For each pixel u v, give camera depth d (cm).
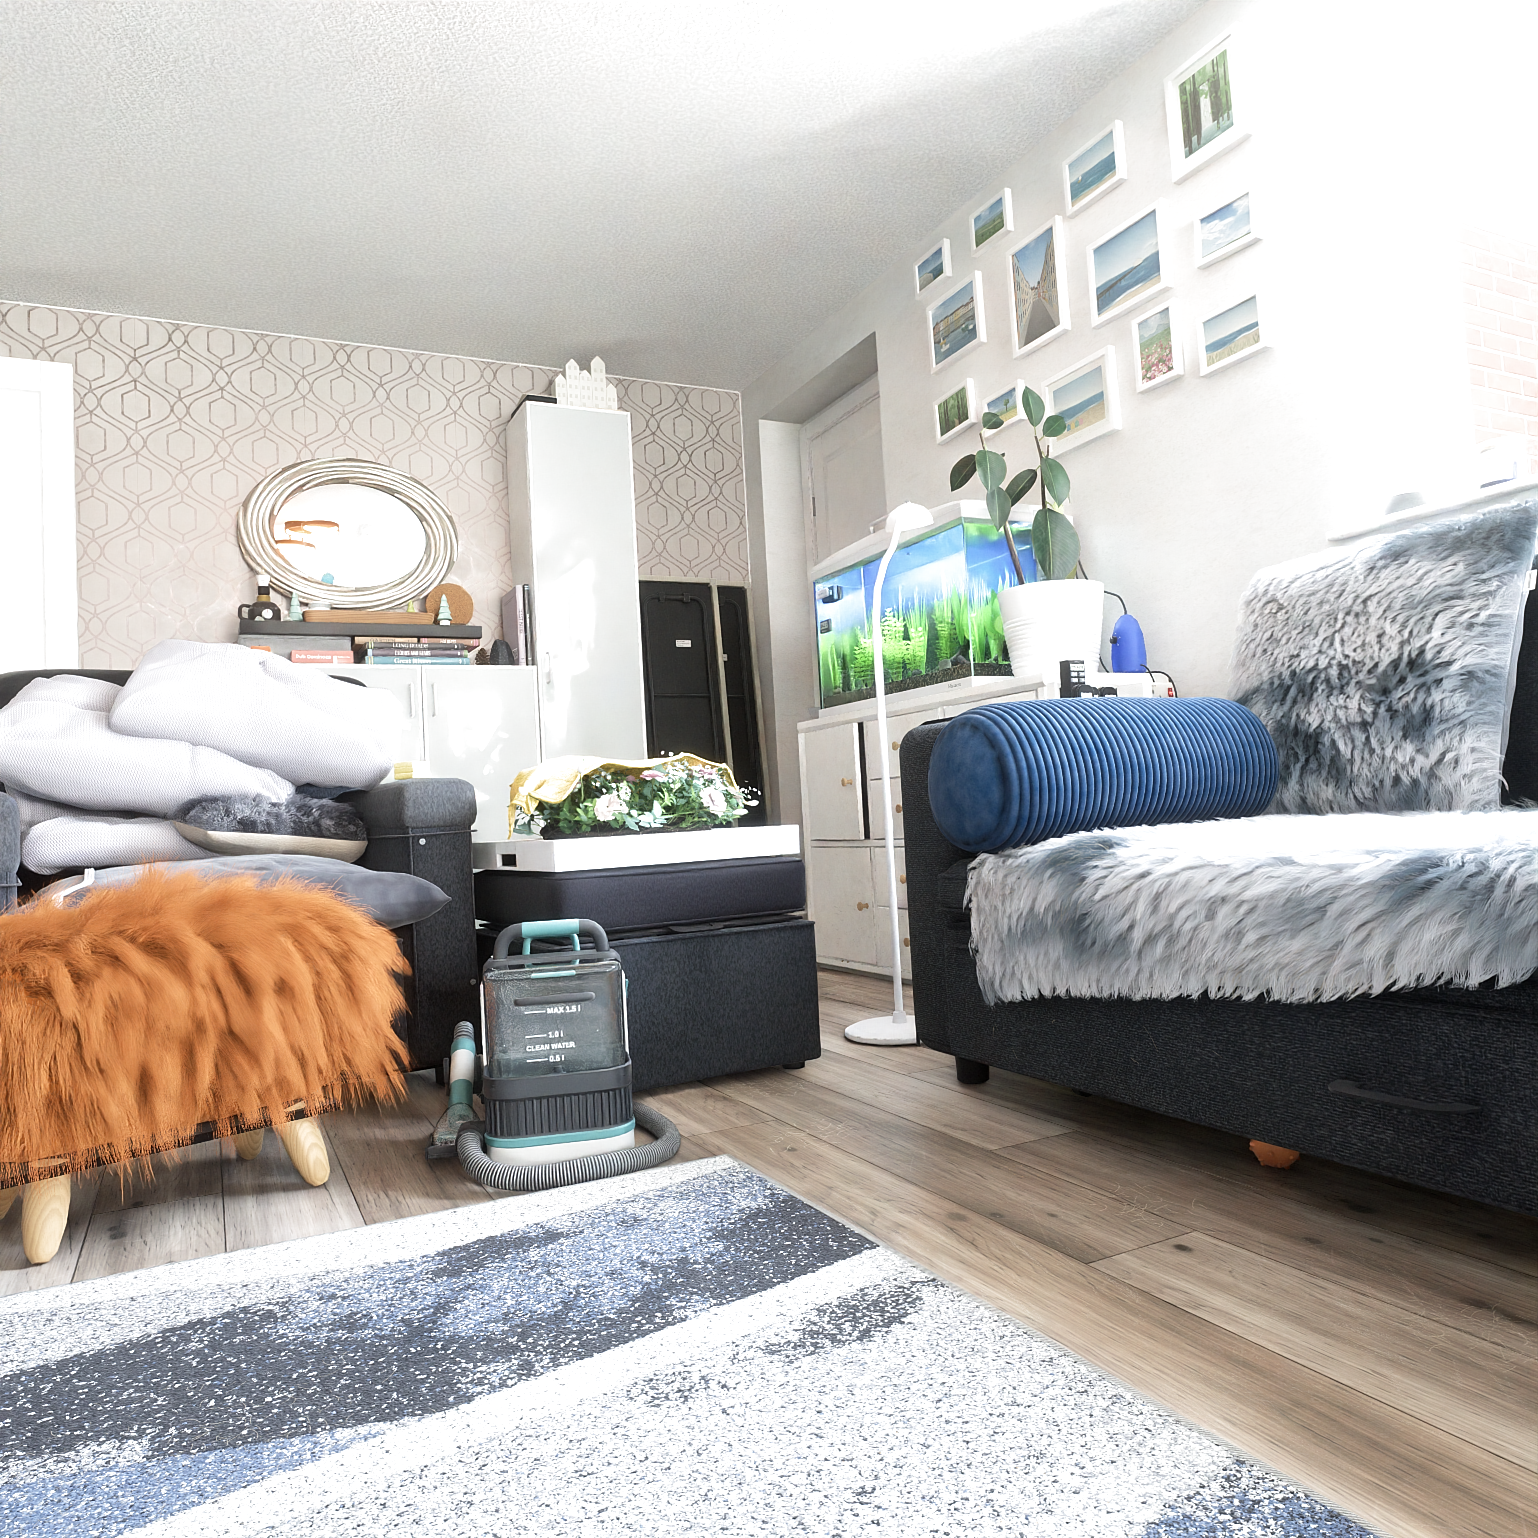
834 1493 78.1
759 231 348.8
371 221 329.9
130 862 206.9
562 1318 108.7
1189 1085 138.6
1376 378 237.4
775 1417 88.6
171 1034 140.7
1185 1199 134.6
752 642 469.6
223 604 385.8
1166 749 174.8
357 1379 98.4
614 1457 84.1
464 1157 152.6
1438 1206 127.2
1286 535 242.6
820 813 346.8
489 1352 102.3
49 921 141.3
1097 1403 87.9
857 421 435.9
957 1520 74.3
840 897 338.7
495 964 167.0
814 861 352.4
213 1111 149.5
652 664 447.1
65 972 137.3
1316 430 235.2
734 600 471.1
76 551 352.2
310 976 152.6
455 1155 164.4
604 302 390.8
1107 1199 136.2
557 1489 80.4
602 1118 158.6
